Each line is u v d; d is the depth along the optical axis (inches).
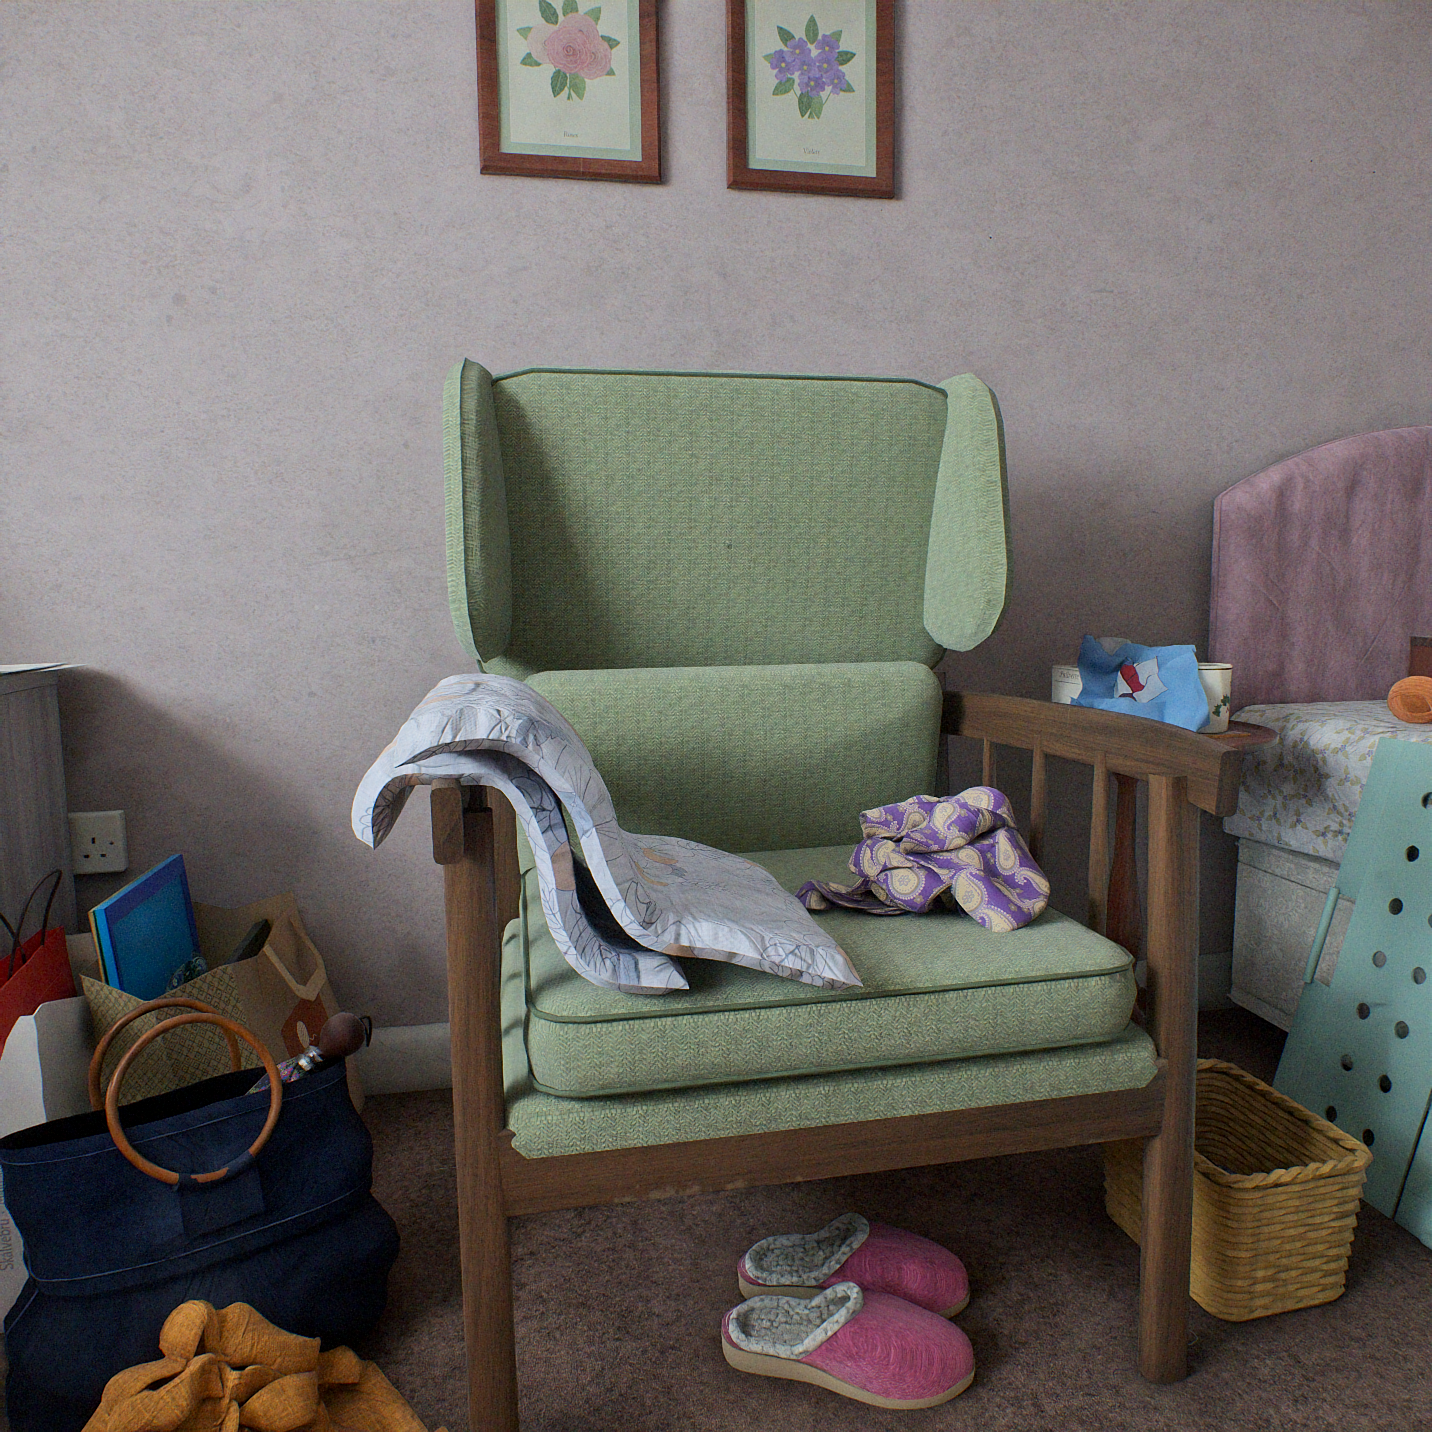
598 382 49.53
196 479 57.29
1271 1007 66.49
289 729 59.75
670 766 50.20
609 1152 33.82
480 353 59.44
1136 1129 37.66
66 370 55.40
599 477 50.31
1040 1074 36.55
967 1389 38.69
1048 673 68.59
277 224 56.61
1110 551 68.47
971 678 67.57
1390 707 59.07
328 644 59.64
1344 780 58.28
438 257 58.41
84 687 57.37
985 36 62.98
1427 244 70.53
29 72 53.44
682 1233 48.58
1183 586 69.81
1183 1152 38.03
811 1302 41.38
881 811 42.87
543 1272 45.84
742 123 60.38
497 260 59.04
